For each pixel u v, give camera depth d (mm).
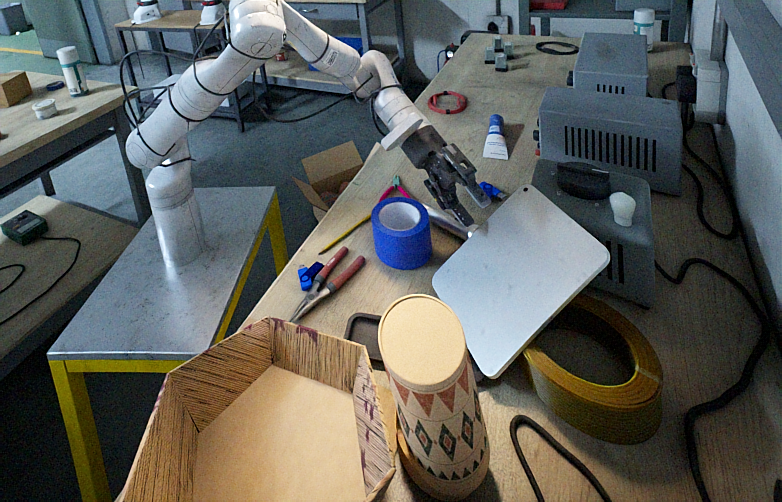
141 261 1113
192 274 1050
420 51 3588
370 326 818
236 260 1066
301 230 2299
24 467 1601
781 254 728
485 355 729
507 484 628
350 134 3071
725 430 668
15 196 3000
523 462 638
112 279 1079
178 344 904
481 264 824
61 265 1988
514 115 1393
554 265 743
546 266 749
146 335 933
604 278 819
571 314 774
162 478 623
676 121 998
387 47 3728
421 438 577
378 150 1306
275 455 675
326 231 1039
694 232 945
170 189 1026
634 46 1361
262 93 3516
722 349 753
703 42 1441
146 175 2969
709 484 624
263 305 890
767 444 657
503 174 1146
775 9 754
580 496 616
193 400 717
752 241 883
